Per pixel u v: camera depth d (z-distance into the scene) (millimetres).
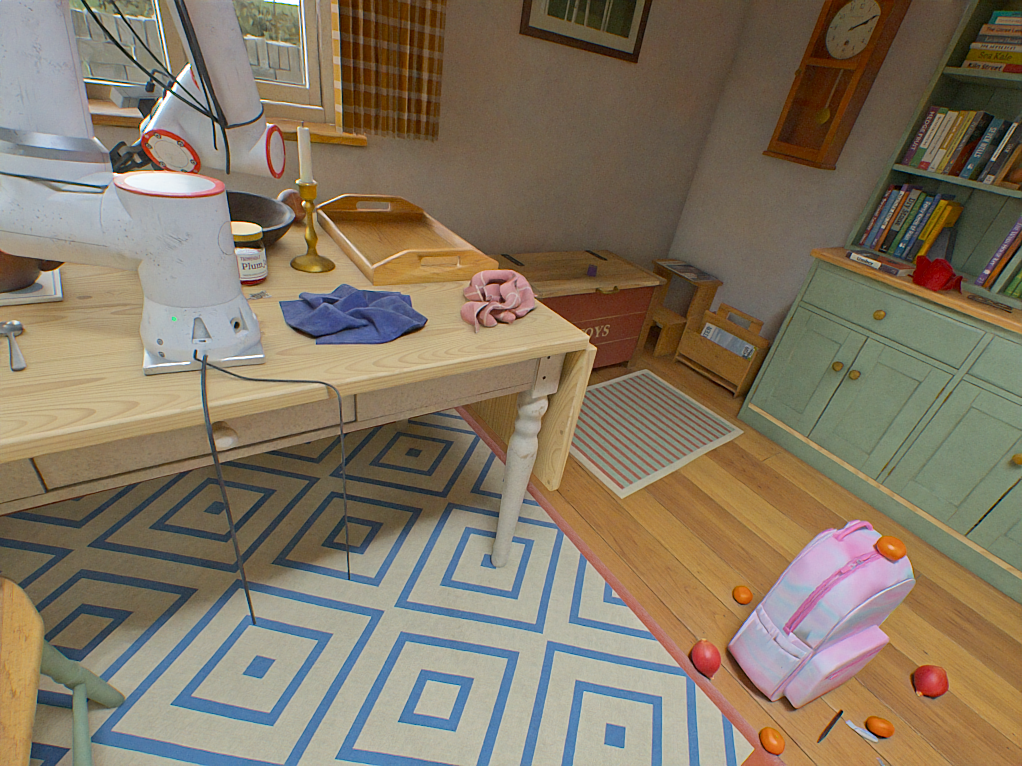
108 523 1333
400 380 788
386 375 768
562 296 2041
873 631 1197
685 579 1512
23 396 590
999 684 1392
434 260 1193
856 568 1057
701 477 1943
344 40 1455
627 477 1857
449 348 863
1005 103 1741
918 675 1322
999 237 1823
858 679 1331
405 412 900
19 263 735
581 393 1091
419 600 1299
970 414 1668
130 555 1268
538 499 1683
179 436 688
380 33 1491
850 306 1883
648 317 2453
